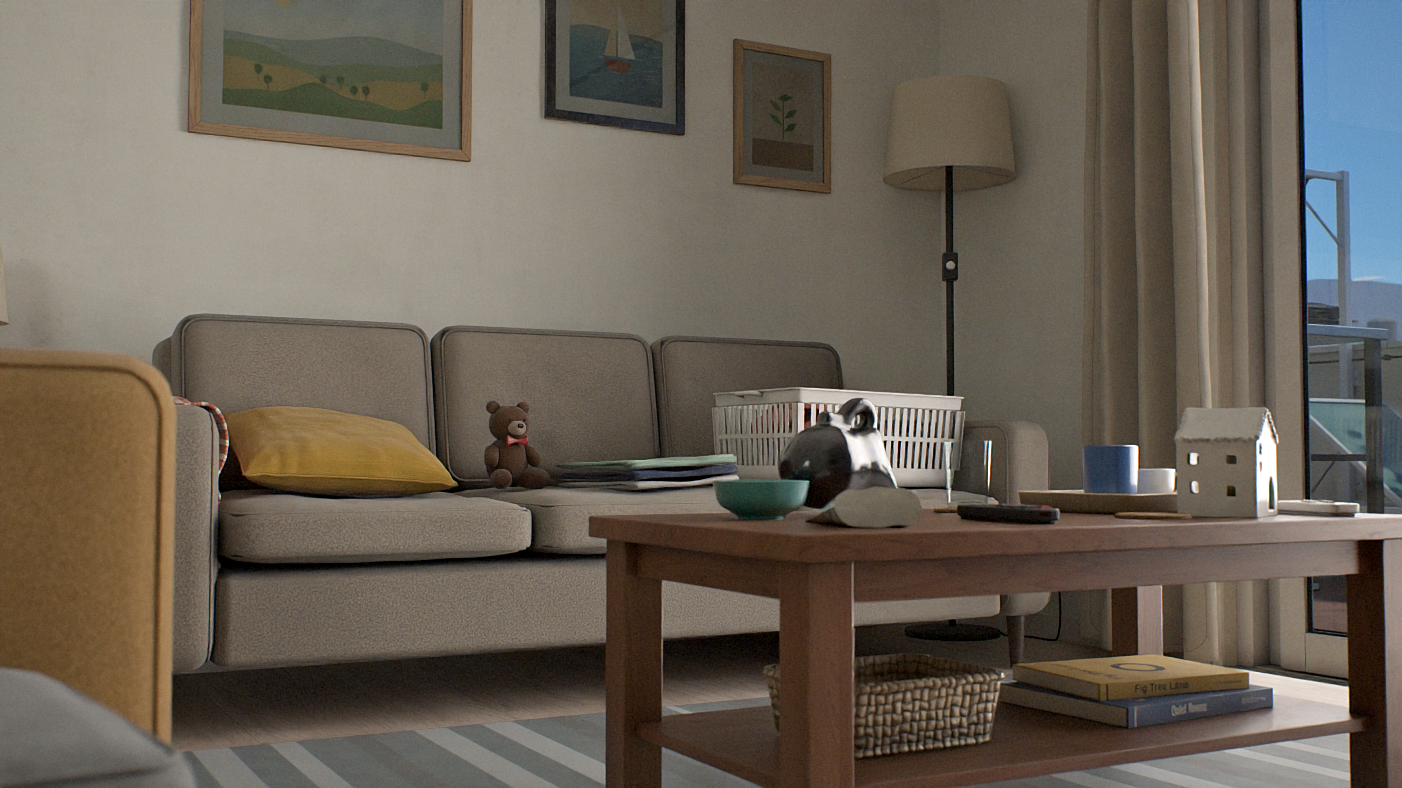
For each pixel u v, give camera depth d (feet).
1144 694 6.440
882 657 6.329
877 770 5.340
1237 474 6.319
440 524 8.671
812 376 12.505
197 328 10.141
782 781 5.063
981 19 14.033
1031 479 10.995
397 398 10.683
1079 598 12.652
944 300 14.450
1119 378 11.729
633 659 6.272
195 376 10.040
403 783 7.105
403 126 11.800
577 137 12.599
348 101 11.584
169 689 4.038
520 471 10.298
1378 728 6.434
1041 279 13.183
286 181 11.353
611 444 11.398
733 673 10.870
